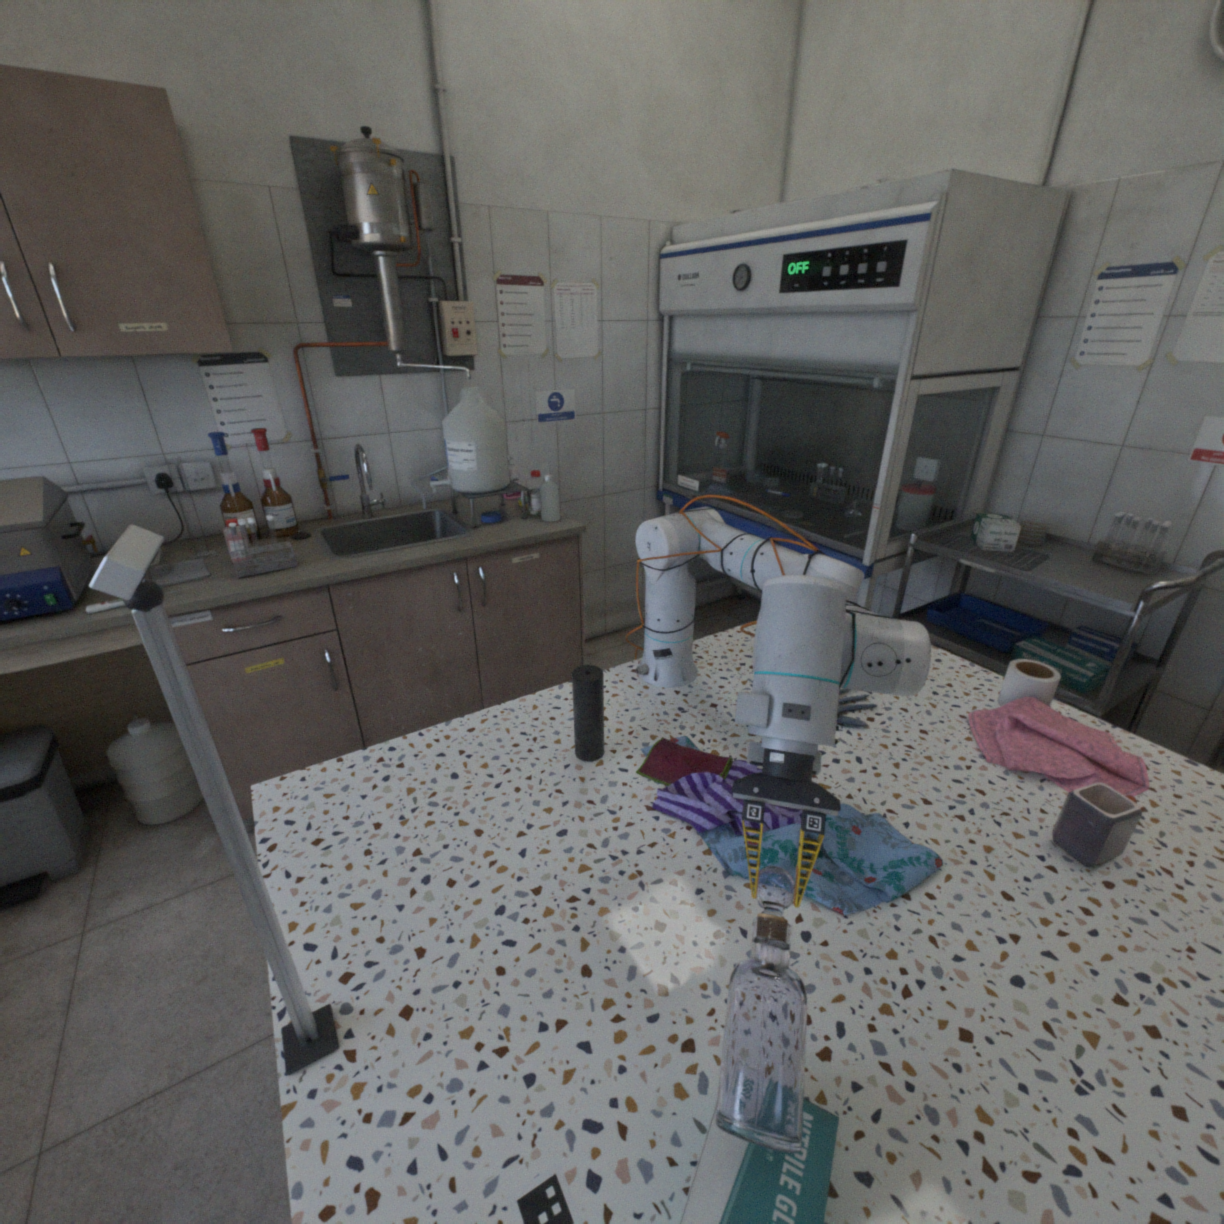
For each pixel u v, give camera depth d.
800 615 0.678
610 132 2.409
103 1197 1.208
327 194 2.001
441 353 2.343
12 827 1.768
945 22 2.193
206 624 1.729
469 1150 0.667
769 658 0.689
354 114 1.968
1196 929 0.902
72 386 1.849
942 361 1.962
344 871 1.008
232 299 1.976
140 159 1.528
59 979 1.611
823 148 2.705
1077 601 2.262
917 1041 0.765
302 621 1.868
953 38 2.183
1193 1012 0.794
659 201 2.621
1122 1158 0.657
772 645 0.689
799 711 0.659
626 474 3.052
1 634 1.491
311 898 0.961
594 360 2.732
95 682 2.132
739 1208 0.573
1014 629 2.273
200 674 1.769
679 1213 0.619
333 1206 0.626
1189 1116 0.691
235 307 1.987
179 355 1.957
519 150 2.261
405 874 1.002
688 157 2.618
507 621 2.265
